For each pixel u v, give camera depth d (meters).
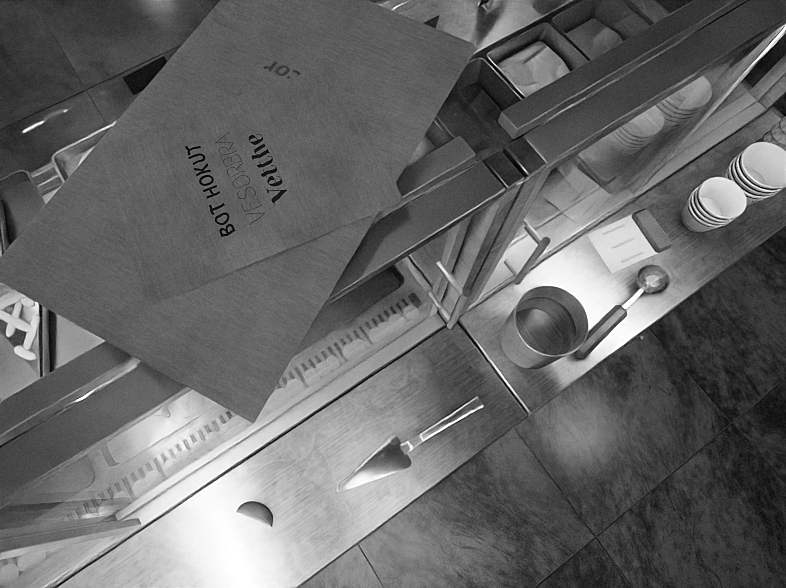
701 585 1.513
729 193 0.860
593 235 0.891
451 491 1.589
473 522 1.561
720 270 0.875
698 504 1.589
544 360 0.738
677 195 0.923
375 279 0.858
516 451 1.633
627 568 1.525
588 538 1.551
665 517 1.574
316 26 0.481
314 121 0.443
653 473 1.617
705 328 1.783
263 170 0.426
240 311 0.385
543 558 1.530
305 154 0.432
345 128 0.441
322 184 0.422
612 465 1.624
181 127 0.438
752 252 1.885
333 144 0.435
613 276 0.868
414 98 0.455
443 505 1.575
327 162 0.429
